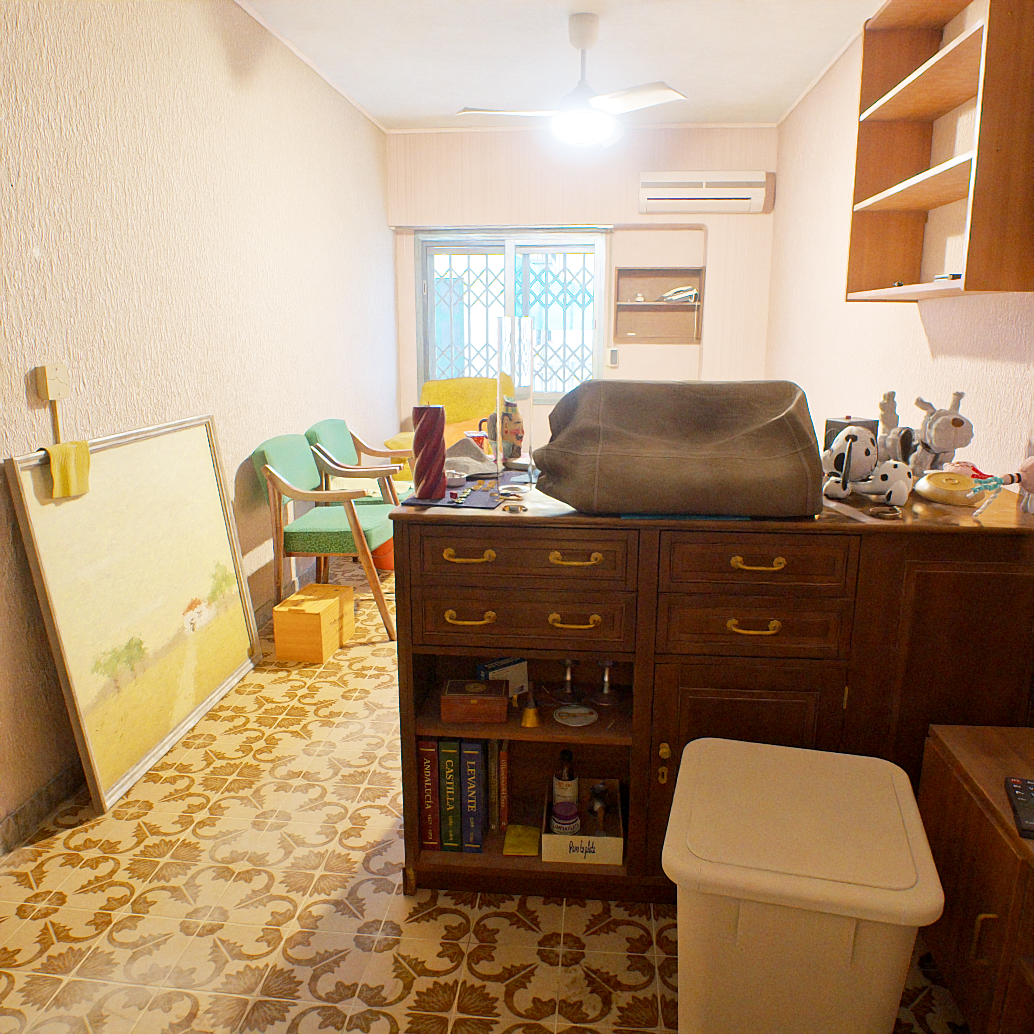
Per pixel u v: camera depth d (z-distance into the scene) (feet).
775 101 15.836
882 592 5.464
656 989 5.420
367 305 17.308
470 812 6.311
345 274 15.767
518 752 7.091
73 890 6.335
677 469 5.422
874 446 5.961
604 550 5.596
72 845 6.899
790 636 5.601
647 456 5.541
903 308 10.046
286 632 10.753
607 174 18.084
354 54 13.150
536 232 19.216
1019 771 4.830
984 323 7.864
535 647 5.787
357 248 16.487
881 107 8.576
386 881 6.506
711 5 11.061
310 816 7.376
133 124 8.472
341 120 15.233
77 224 7.619
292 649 10.792
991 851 4.458
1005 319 7.442
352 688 10.018
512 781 7.040
